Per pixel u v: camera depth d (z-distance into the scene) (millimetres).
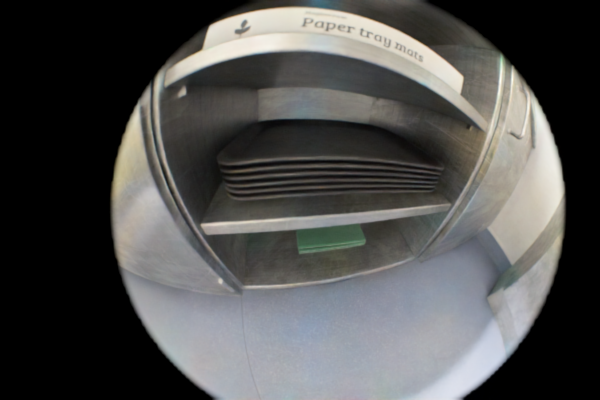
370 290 518
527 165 337
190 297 312
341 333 381
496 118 143
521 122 124
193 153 138
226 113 222
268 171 198
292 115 562
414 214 286
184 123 97
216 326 282
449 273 588
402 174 242
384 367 276
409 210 271
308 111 569
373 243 485
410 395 152
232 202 212
